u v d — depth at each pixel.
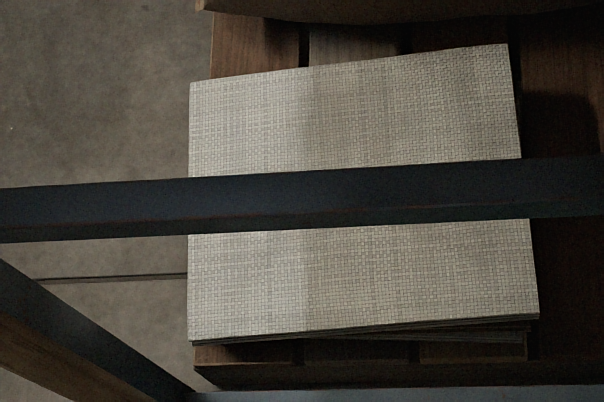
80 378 0.585
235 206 0.517
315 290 1.055
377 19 1.229
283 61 1.276
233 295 1.068
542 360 1.101
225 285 1.073
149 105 1.419
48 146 1.425
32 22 1.506
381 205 0.502
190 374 1.270
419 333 1.066
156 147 1.393
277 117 1.132
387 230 1.063
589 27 1.216
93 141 1.415
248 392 1.059
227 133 1.138
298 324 1.046
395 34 1.261
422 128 1.095
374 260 1.053
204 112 1.154
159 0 1.478
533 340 1.117
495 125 1.083
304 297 1.054
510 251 1.031
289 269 1.067
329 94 1.130
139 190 0.530
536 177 0.493
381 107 1.114
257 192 0.517
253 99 1.148
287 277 1.064
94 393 0.608
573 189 0.487
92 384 0.601
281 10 1.219
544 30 1.225
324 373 1.182
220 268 1.082
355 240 1.064
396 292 1.036
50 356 0.545
